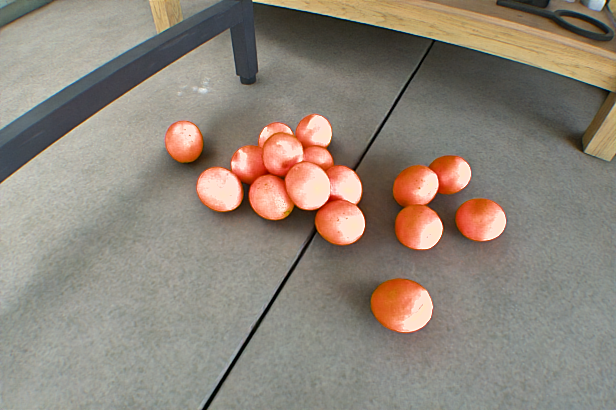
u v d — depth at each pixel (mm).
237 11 802
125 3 1429
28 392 444
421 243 574
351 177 629
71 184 709
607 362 495
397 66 1072
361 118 885
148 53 623
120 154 773
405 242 589
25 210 660
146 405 448
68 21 1314
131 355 491
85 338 502
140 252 606
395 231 612
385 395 469
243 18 833
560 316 547
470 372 490
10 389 443
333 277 586
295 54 1104
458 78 1039
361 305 555
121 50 1118
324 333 524
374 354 505
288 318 537
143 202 682
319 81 997
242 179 675
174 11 1130
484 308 556
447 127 872
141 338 508
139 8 1381
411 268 602
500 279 591
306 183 567
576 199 723
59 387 453
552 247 638
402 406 460
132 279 571
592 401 458
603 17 829
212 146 797
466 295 570
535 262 615
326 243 631
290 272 608
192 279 576
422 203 646
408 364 497
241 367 488
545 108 956
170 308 541
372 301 510
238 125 851
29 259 586
